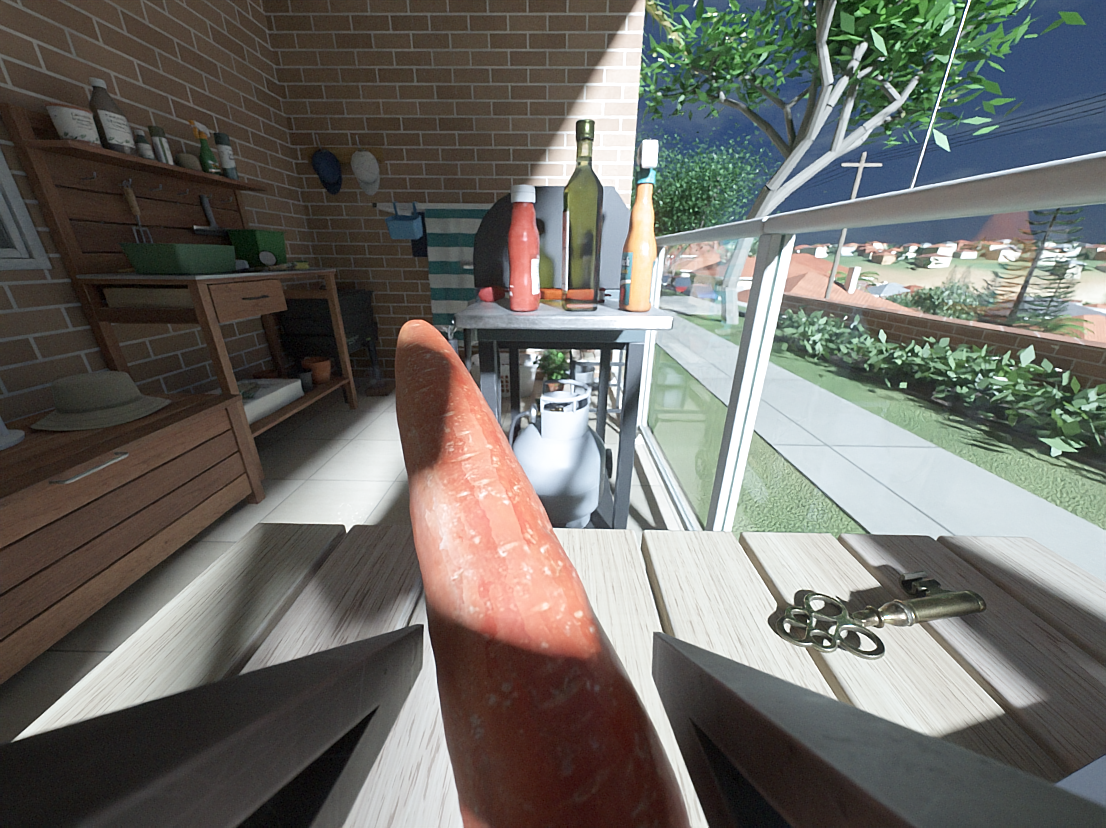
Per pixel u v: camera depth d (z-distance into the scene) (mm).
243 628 235
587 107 2439
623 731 65
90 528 994
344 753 60
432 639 79
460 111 2459
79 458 975
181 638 228
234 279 1536
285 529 319
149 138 1664
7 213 1254
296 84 2424
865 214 527
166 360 1749
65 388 1127
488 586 75
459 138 2513
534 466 1127
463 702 68
